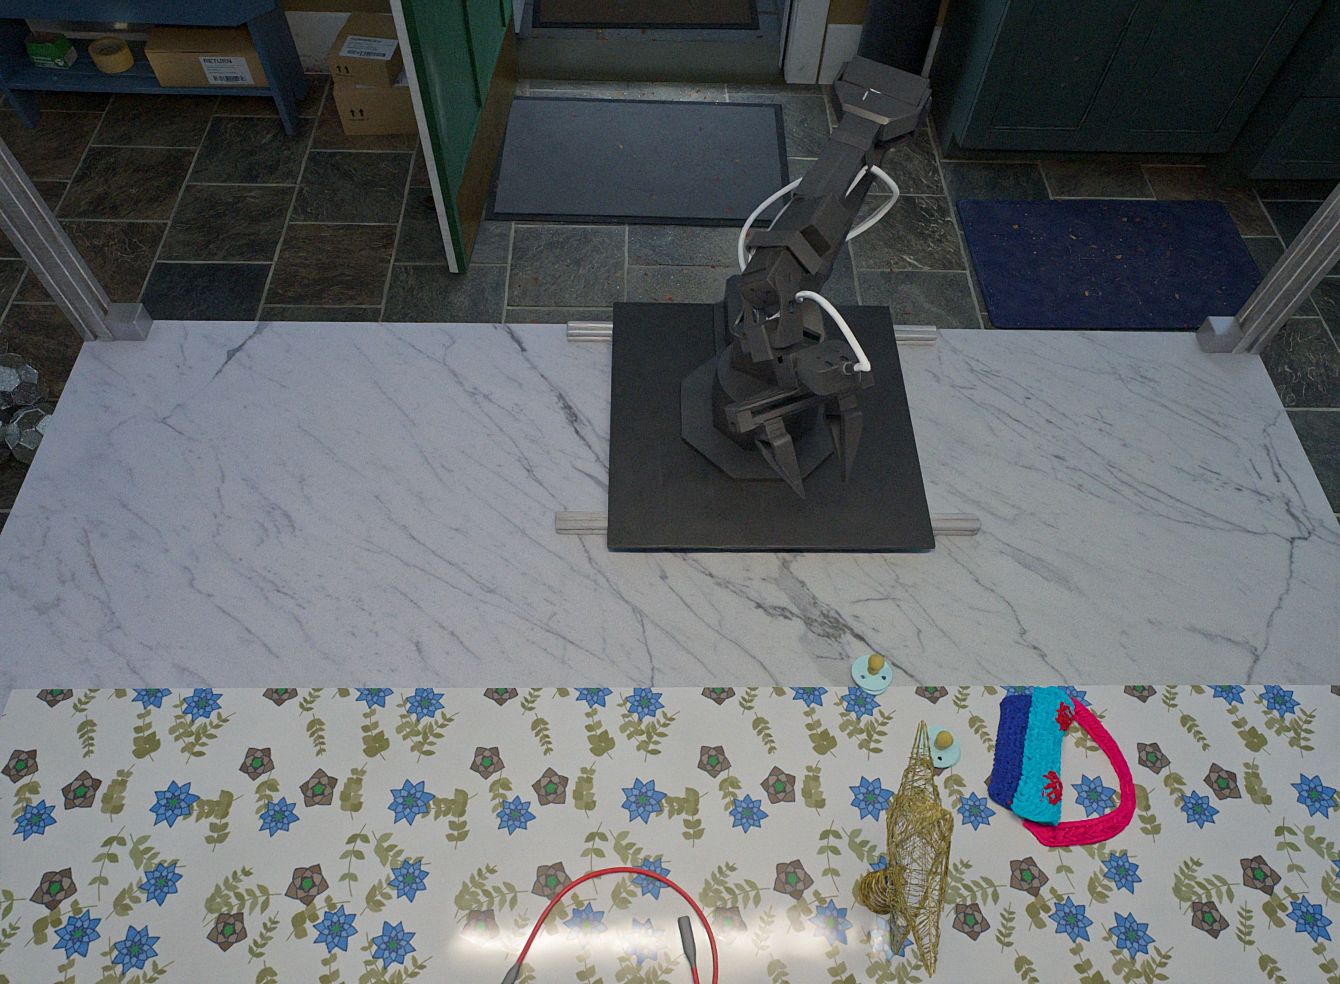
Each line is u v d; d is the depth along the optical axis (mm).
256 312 2379
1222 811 955
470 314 2399
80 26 2786
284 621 1036
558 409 1207
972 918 892
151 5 2412
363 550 1087
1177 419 1233
